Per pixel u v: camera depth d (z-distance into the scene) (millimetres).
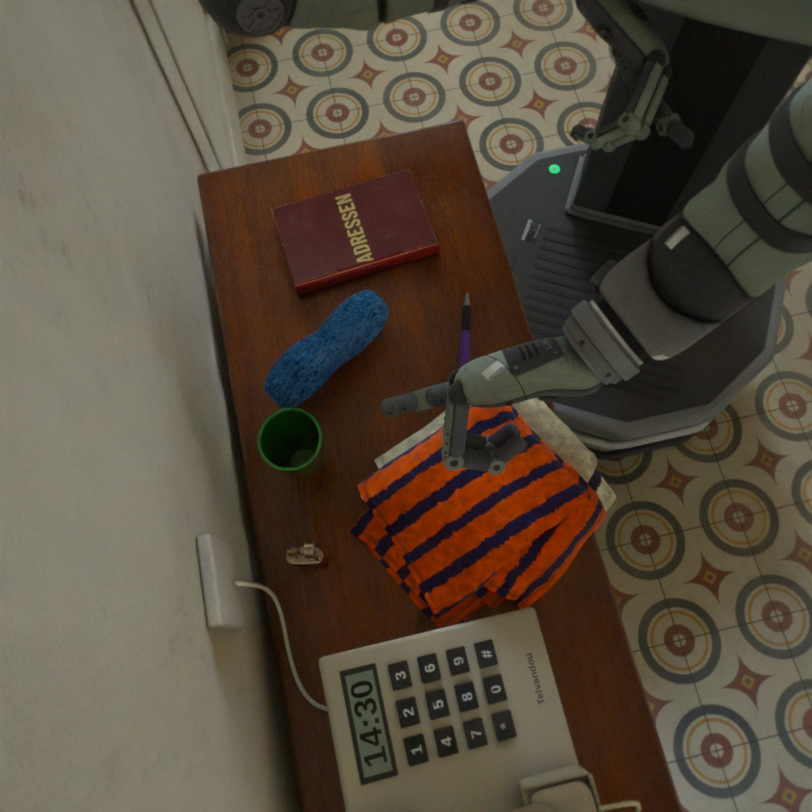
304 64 1875
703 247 463
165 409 548
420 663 626
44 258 385
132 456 451
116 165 566
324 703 664
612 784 637
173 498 517
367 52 1882
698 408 1276
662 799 632
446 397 584
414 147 858
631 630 1408
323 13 692
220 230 829
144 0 883
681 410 1276
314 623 687
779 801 1307
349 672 616
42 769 273
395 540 685
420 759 598
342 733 600
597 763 642
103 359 439
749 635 1399
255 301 798
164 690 415
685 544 1458
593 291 1352
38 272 373
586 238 1389
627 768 641
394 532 683
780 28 618
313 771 646
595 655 671
